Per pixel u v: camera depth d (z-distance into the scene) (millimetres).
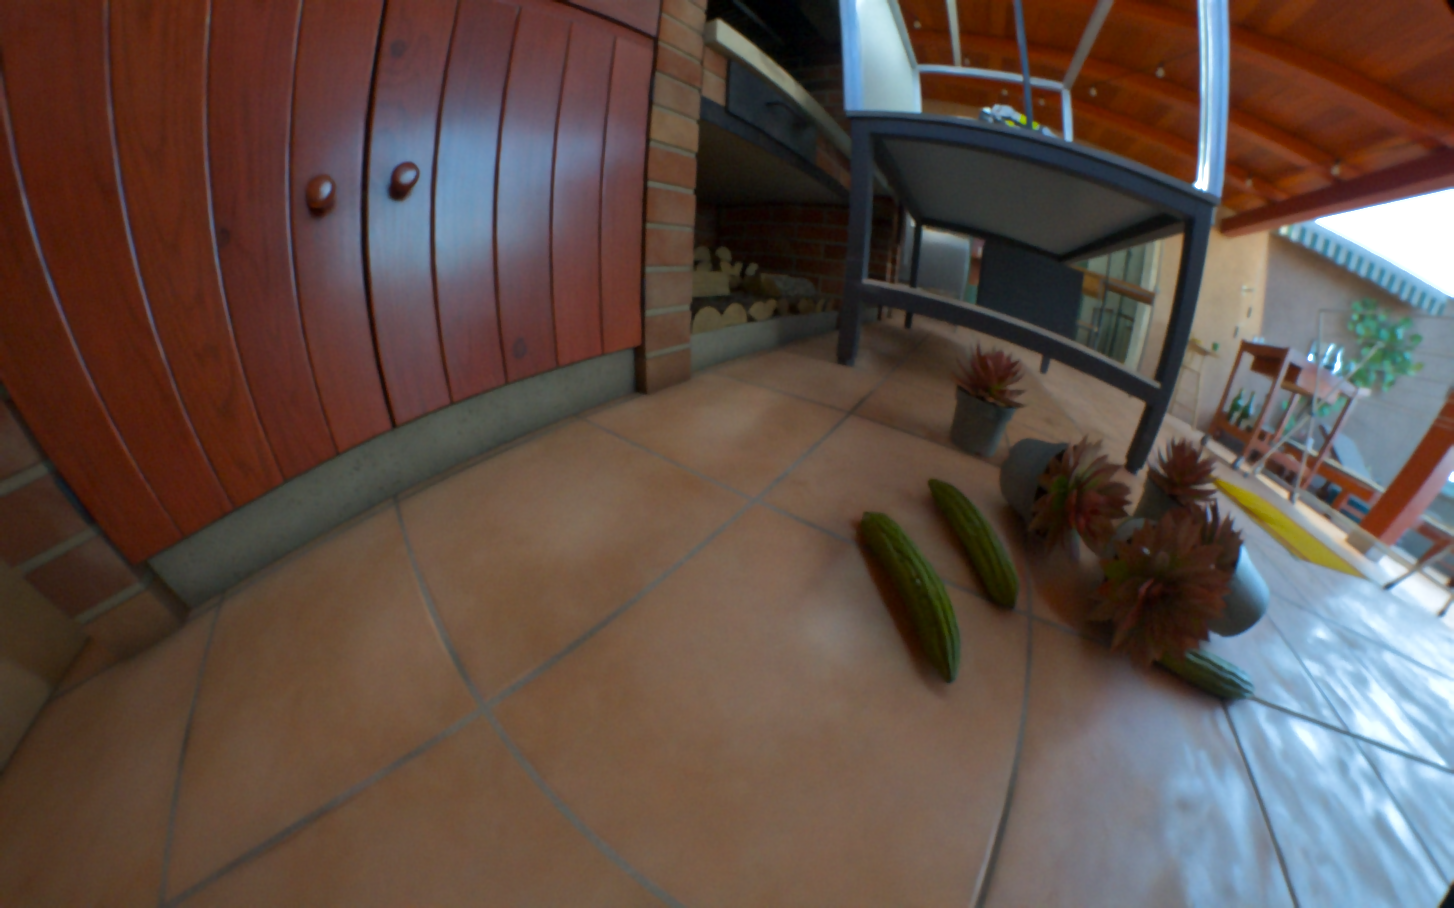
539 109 271
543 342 441
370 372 254
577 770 135
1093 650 159
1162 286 1253
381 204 190
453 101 184
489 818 91
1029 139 349
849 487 407
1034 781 92
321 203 123
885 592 268
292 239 123
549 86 258
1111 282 1482
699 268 1169
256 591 133
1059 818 61
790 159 719
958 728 148
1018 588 221
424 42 110
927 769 129
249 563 141
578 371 535
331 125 96
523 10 156
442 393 343
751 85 495
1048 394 965
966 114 1908
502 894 53
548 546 302
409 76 126
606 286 490
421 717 131
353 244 184
